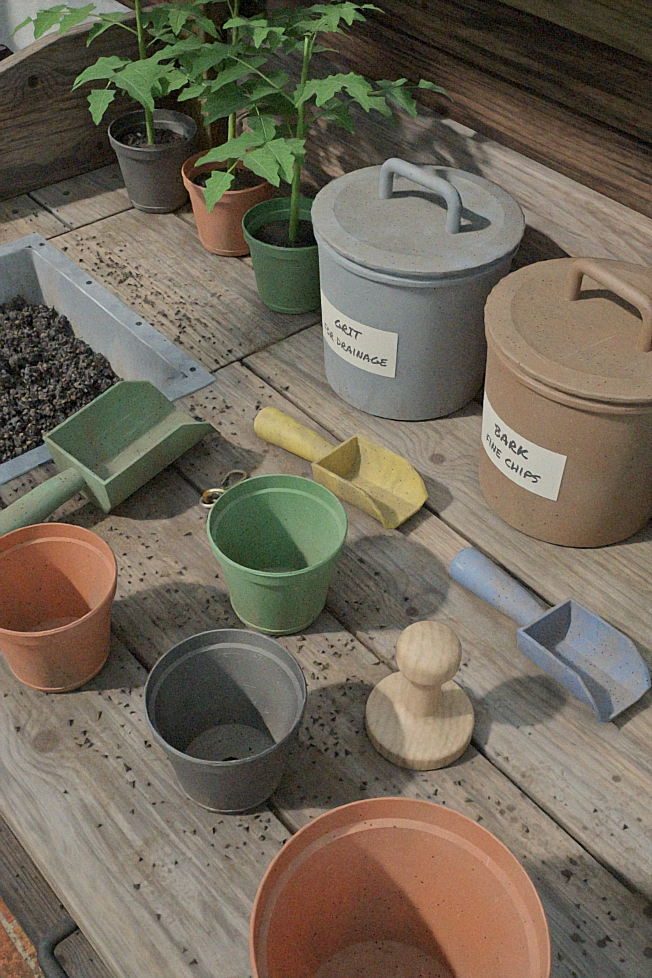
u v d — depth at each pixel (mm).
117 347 1002
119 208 1128
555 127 900
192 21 1057
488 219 827
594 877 607
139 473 785
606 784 650
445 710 663
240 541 739
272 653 629
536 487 758
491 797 642
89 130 1153
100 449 833
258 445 864
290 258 938
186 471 840
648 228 832
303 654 715
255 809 632
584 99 864
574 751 666
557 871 609
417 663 609
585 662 707
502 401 740
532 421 722
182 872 603
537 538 793
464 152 944
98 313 1005
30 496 766
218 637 631
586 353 706
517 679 705
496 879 504
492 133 957
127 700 685
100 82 1130
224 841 617
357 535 795
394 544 789
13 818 624
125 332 978
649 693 699
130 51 1134
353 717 680
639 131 838
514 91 917
